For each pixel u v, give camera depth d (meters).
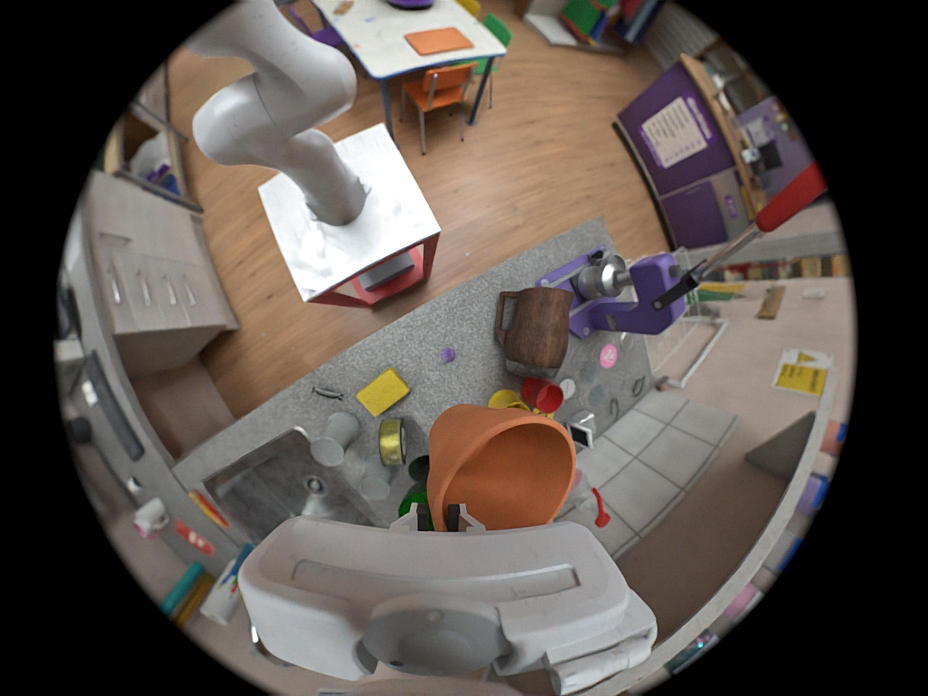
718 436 0.329
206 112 0.119
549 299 0.379
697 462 0.325
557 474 0.183
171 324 0.621
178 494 0.384
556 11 1.007
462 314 0.475
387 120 0.922
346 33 0.522
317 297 0.545
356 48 0.554
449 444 0.155
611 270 0.395
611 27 0.948
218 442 0.406
